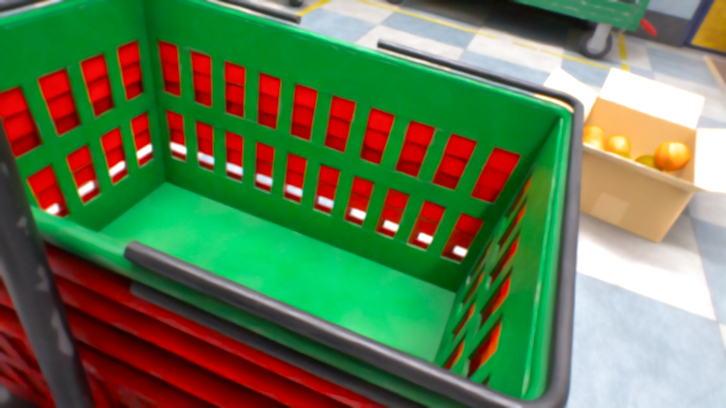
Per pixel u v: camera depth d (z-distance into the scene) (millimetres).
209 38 499
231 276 501
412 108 460
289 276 513
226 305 206
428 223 512
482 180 473
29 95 417
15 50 398
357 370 195
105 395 362
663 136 1101
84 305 249
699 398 659
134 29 505
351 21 1633
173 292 212
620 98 1121
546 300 237
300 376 213
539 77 1495
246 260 521
